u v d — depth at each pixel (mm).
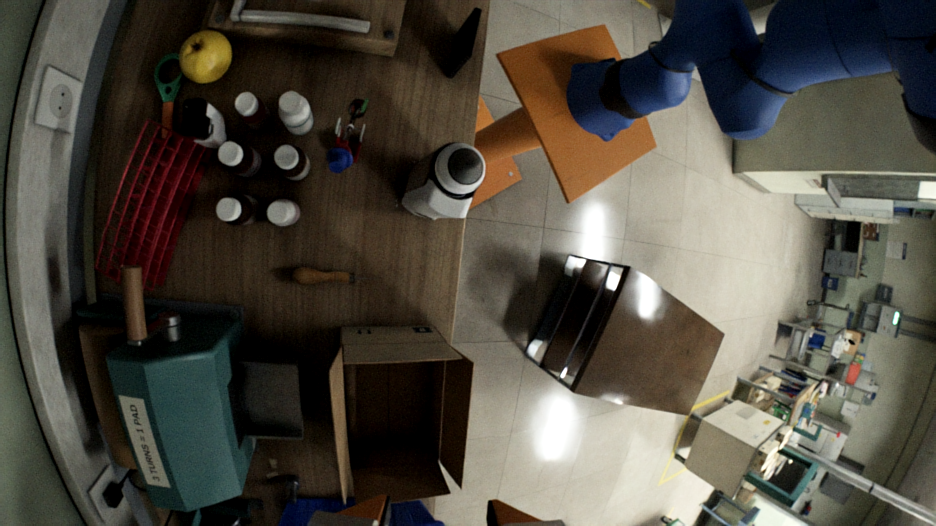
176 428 297
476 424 1692
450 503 1727
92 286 397
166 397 289
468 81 557
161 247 382
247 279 476
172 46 358
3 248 183
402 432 606
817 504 3338
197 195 426
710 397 2689
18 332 198
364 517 115
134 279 246
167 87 365
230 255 460
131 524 337
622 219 1843
